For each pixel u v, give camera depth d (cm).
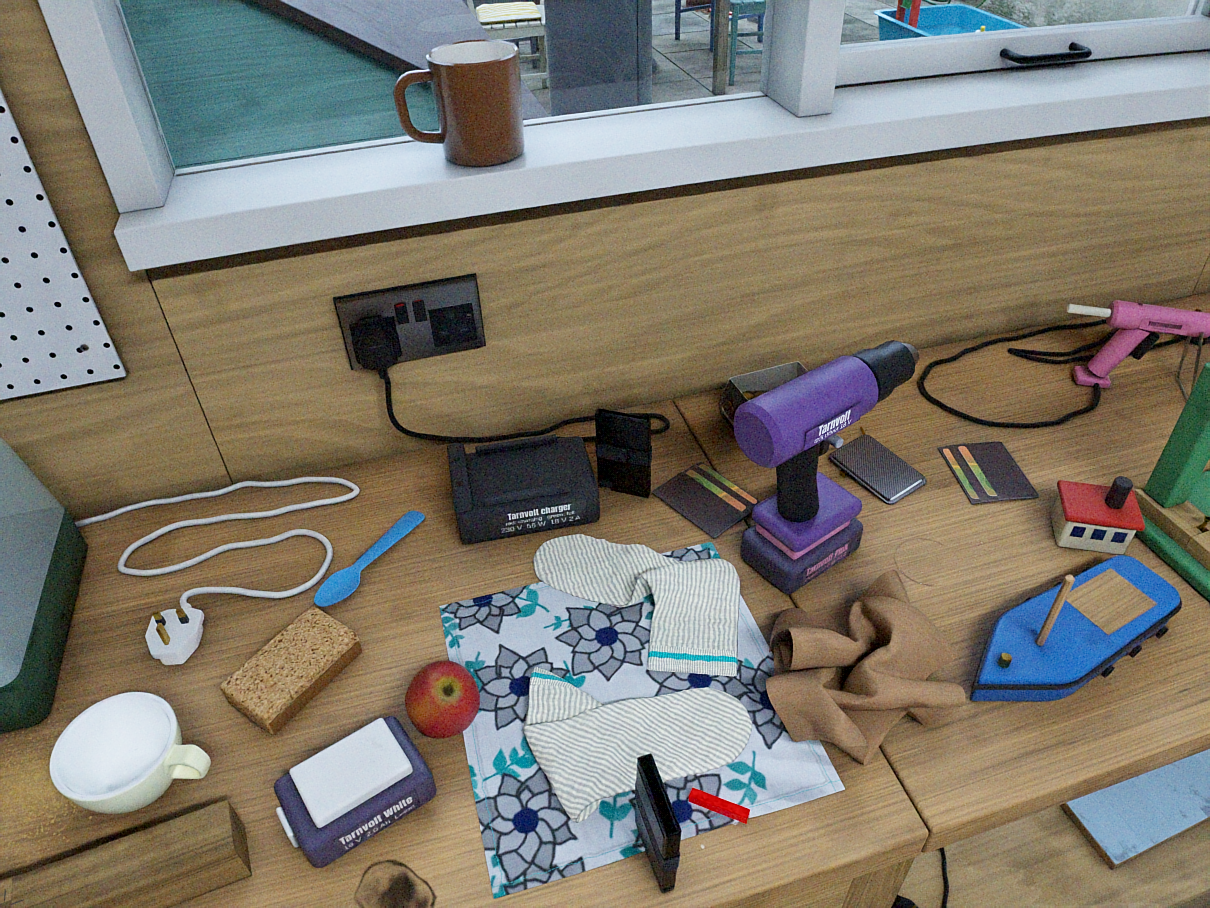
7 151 68.8
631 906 61.2
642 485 93.4
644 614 81.9
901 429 102.4
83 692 76.6
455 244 88.0
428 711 68.4
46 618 77.6
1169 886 127.0
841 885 69.7
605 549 88.1
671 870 58.9
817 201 97.1
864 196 98.4
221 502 96.1
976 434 101.3
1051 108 92.1
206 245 75.8
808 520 80.9
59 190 73.9
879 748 70.5
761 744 70.8
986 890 128.2
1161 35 103.2
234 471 97.3
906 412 105.0
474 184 79.5
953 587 83.3
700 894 61.7
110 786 68.5
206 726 73.7
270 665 75.1
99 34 66.6
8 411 85.0
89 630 82.2
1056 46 100.2
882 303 109.3
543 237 90.3
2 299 75.9
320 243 83.9
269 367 90.5
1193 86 95.7
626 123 88.7
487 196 80.6
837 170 95.3
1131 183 108.6
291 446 97.4
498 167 80.4
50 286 76.5
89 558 89.8
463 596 84.4
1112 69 100.6
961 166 99.6
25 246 73.8
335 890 62.6
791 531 79.9
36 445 88.2
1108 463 96.6
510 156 80.7
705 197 92.8
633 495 95.0
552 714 72.8
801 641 70.8
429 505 94.7
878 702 68.3
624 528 91.0
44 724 74.0
